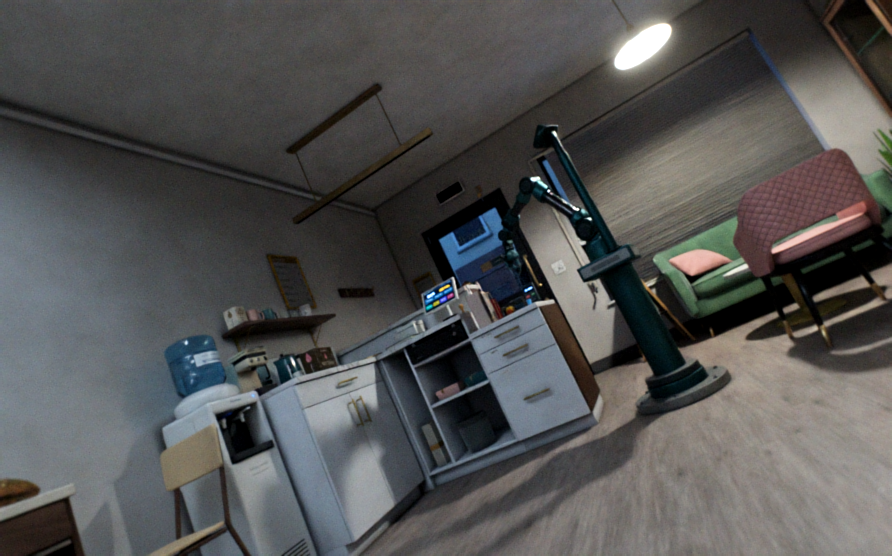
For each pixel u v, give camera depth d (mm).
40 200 2292
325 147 4010
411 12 3004
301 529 2251
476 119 4716
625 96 4686
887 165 3926
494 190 5149
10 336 1924
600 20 4022
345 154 4256
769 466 1318
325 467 2322
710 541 1102
